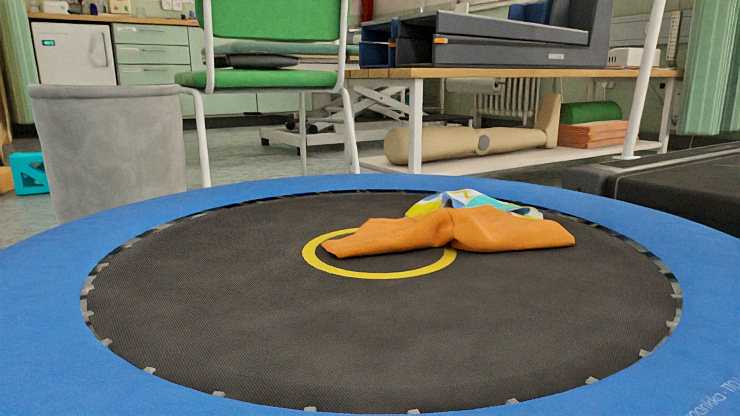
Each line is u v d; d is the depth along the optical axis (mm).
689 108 2288
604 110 2361
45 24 3596
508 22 1668
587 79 3488
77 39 3719
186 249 688
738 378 361
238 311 505
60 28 3649
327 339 451
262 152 3017
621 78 2512
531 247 673
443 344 441
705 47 2206
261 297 537
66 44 3689
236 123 4556
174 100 1247
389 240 651
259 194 960
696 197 1209
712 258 600
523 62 1744
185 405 335
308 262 637
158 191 1220
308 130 3024
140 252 673
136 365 412
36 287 524
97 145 1120
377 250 650
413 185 1029
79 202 1151
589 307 511
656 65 2347
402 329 468
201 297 538
